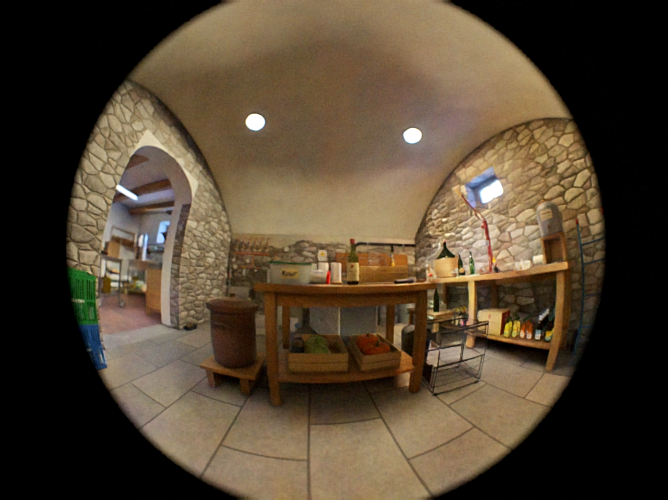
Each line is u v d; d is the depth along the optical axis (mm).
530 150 823
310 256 3264
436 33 365
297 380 755
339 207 3009
